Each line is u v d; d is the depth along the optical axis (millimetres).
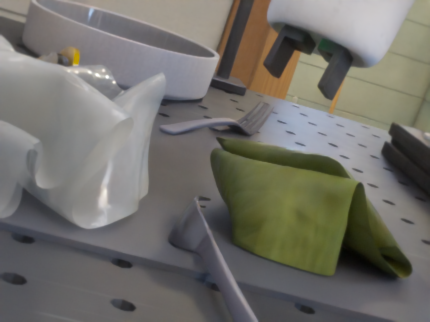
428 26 4653
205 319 426
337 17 469
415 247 681
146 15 1732
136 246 479
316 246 523
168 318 413
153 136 741
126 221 513
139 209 542
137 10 1727
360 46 471
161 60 906
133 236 493
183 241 492
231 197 548
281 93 1864
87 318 387
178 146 735
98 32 889
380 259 550
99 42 891
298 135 988
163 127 769
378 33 471
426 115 4675
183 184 628
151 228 515
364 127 1221
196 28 1755
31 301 385
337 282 528
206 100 1017
